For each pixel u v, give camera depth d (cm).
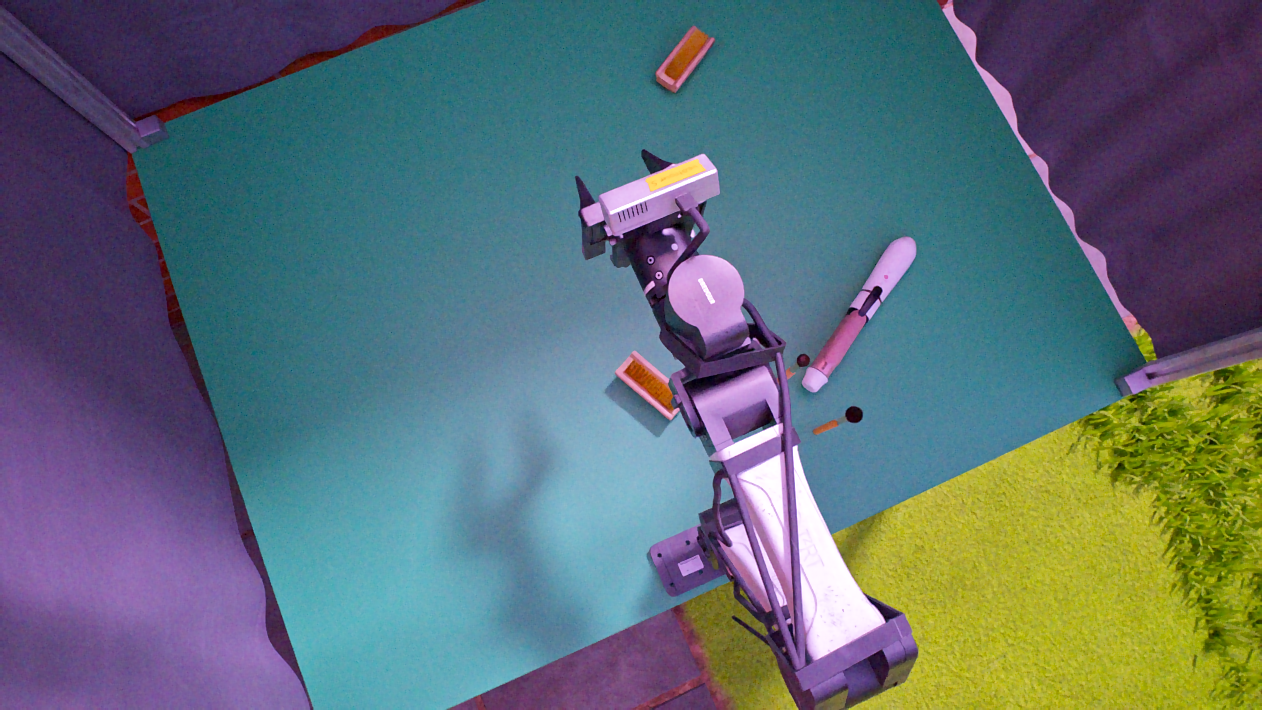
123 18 99.0
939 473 106.6
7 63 91.5
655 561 102.9
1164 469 177.2
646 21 120.7
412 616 102.2
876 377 109.3
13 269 78.6
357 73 118.4
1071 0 99.8
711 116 117.4
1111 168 103.8
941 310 111.4
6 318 73.2
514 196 114.5
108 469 80.0
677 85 114.3
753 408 64.9
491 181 114.9
